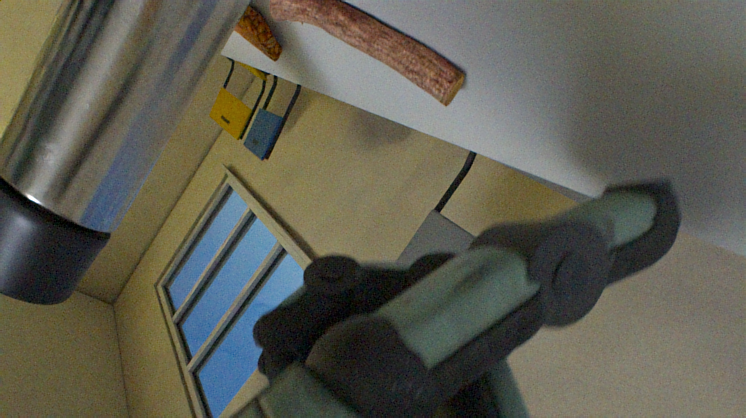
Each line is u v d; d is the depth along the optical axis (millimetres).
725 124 110
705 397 884
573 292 64
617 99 130
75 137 237
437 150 1651
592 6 109
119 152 251
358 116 2103
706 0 88
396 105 276
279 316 90
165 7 219
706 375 894
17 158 239
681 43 100
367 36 194
